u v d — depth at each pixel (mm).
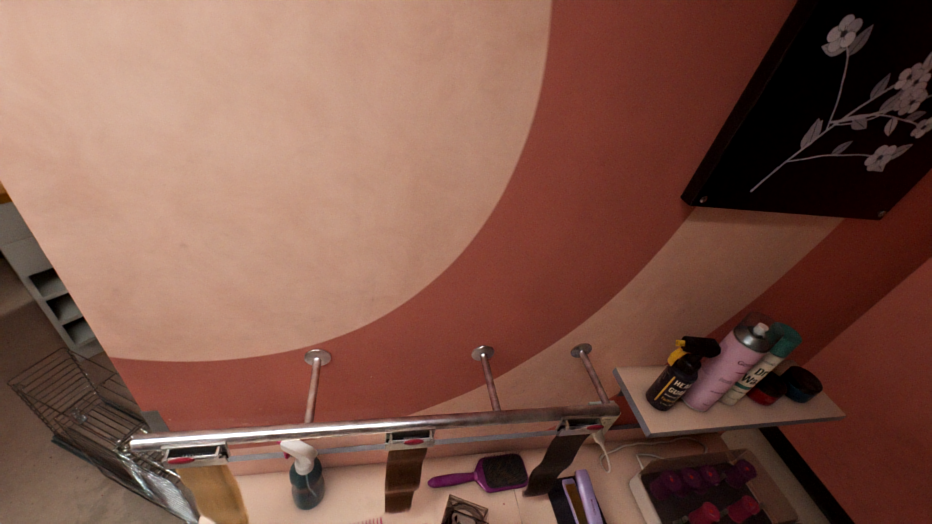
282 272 543
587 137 488
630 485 987
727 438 2167
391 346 684
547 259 612
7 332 1908
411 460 647
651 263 658
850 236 700
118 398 1762
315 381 626
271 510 822
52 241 459
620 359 839
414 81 412
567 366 821
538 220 559
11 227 1393
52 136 389
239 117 406
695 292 730
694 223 614
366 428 580
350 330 641
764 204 578
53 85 363
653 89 462
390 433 584
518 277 627
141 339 579
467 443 943
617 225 590
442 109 436
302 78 393
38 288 1621
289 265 537
